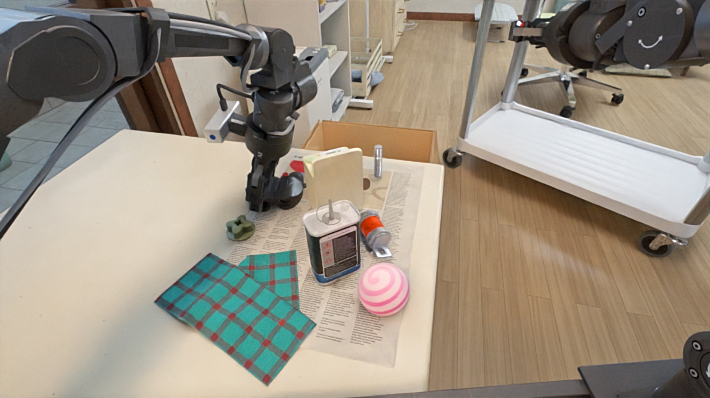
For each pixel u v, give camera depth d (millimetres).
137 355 450
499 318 1147
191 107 1271
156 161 786
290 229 613
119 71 285
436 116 2196
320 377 423
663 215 1261
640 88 2426
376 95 2448
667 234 1251
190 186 714
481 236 1422
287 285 523
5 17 232
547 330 1112
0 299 519
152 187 714
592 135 1681
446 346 1081
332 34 1967
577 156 1552
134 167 770
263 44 447
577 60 413
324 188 582
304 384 418
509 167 1522
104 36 281
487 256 1343
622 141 1630
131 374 432
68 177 748
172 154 806
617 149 1586
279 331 461
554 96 2366
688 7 268
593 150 1580
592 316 1144
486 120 1817
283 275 537
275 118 528
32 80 235
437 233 600
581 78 2255
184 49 355
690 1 268
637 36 306
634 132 1994
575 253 1344
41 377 432
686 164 1488
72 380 428
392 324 473
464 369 1027
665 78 2541
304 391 412
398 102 2357
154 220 640
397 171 734
